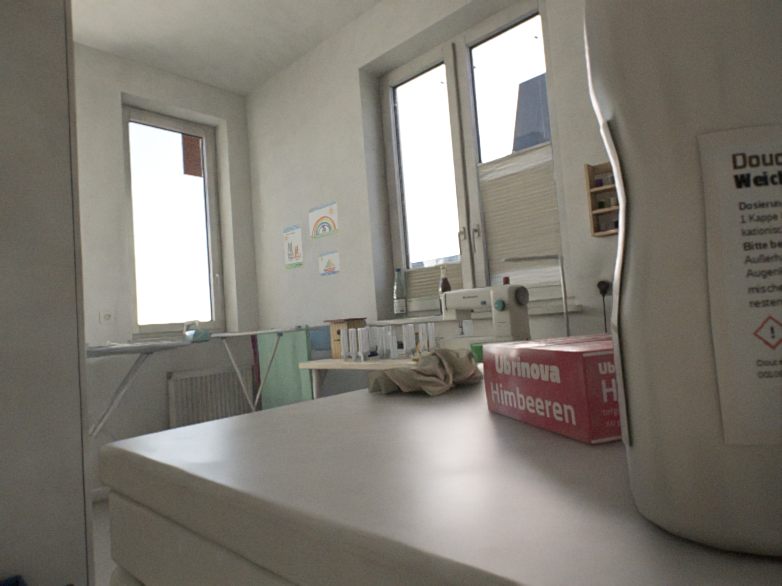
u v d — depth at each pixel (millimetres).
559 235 2322
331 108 3168
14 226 1340
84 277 2934
